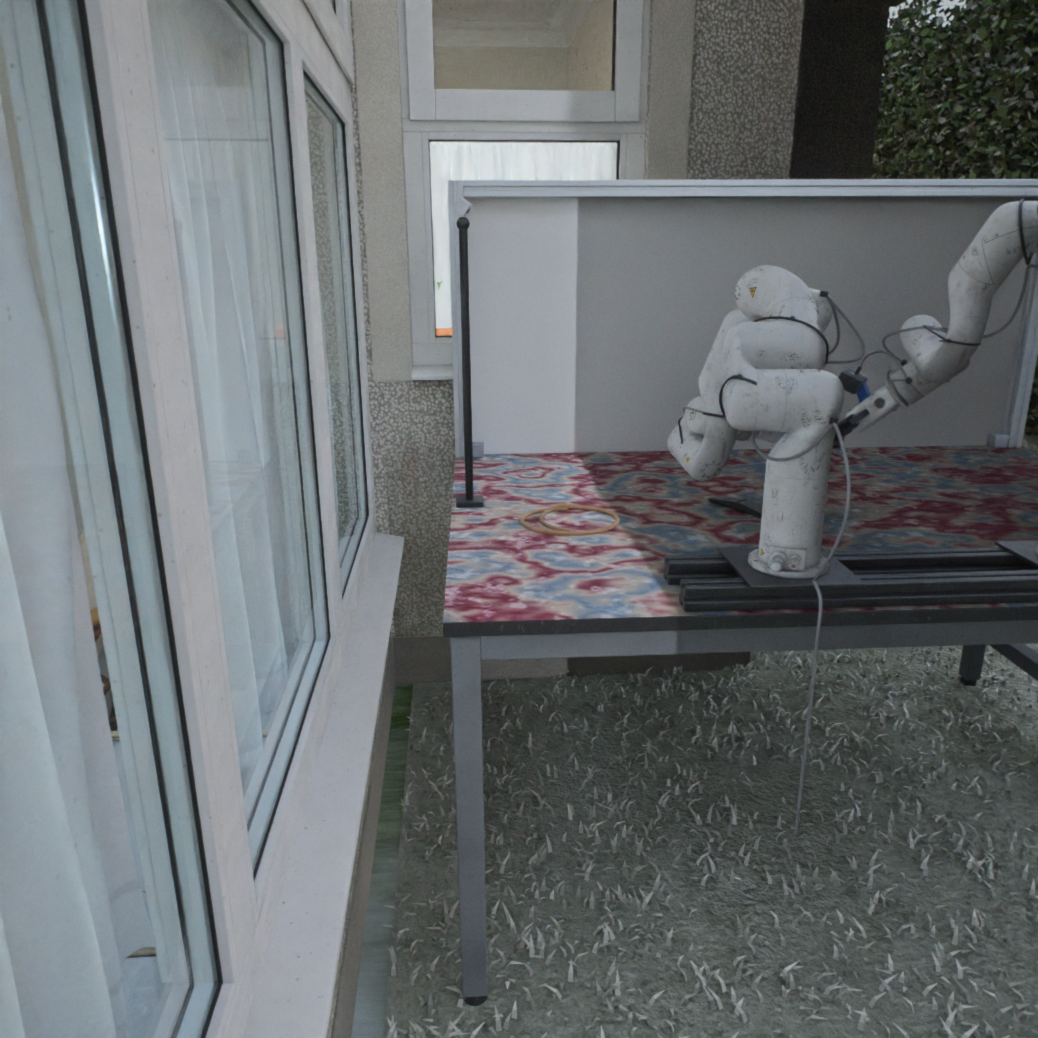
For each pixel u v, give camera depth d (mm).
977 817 1984
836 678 2658
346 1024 1391
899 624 1317
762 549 1342
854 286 2272
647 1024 1460
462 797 1366
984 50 6823
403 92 2174
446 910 1697
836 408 1236
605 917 1698
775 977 1554
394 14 2088
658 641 1302
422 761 2230
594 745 2299
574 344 2276
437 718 2439
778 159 2269
